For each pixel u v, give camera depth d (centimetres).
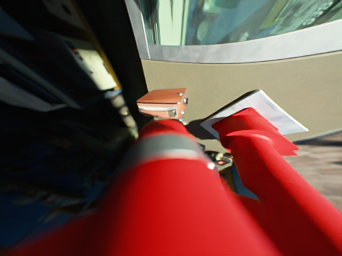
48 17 88.8
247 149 18.9
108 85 111.5
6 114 286.3
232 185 176.7
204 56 19.1
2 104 307.9
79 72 98.6
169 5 24.8
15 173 208.8
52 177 193.2
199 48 18.5
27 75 69.8
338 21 14.8
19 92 69.1
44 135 229.1
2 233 157.0
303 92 19.7
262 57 17.3
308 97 20.1
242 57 17.8
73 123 146.8
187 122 34.2
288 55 16.8
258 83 19.9
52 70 108.2
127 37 94.4
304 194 13.2
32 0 83.9
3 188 177.3
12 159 228.5
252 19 38.6
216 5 27.4
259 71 18.6
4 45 60.3
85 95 111.1
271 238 12.4
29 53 98.7
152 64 23.7
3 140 463.0
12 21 61.6
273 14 34.2
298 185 13.9
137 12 18.5
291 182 14.1
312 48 16.2
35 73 65.2
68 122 148.3
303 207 12.4
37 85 72.0
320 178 155.7
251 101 21.8
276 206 13.1
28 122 307.7
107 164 199.0
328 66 17.2
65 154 223.6
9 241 151.3
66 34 97.9
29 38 64.8
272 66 17.9
